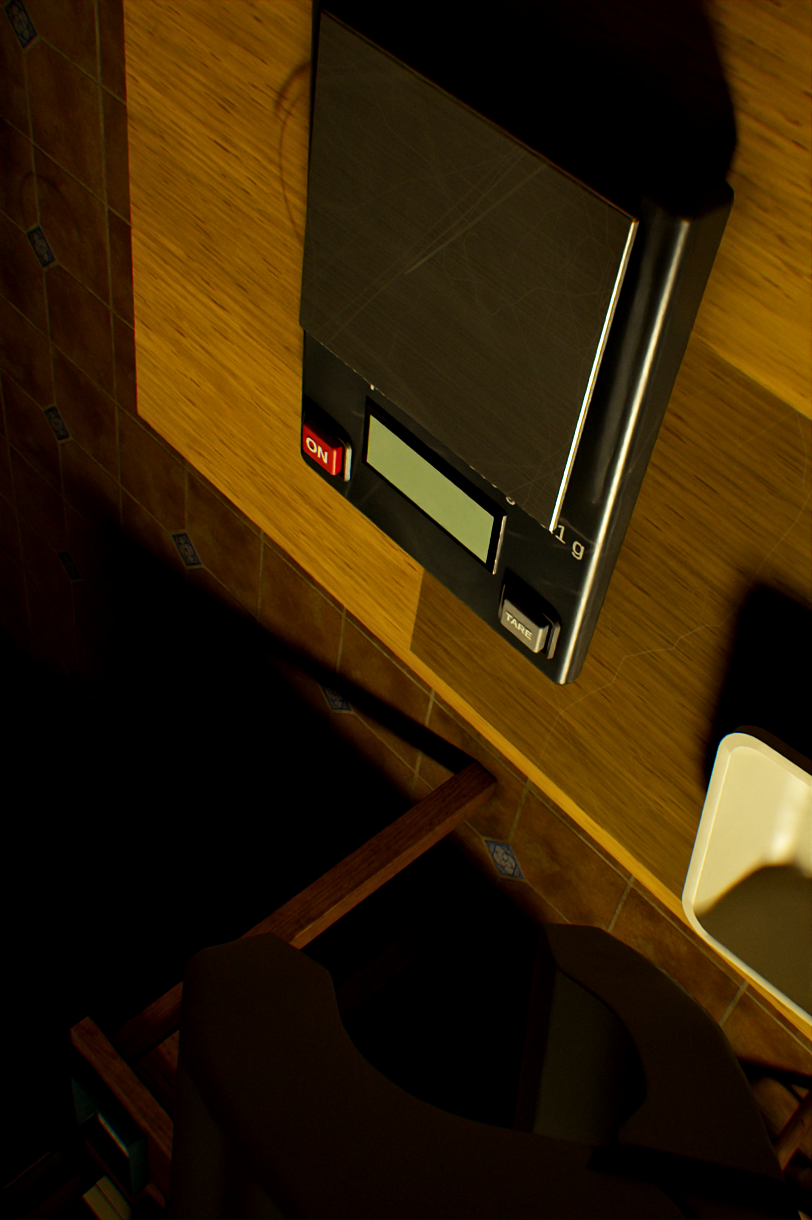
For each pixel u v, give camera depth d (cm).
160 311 49.2
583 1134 24.6
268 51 38.3
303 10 36.4
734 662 35.7
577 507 34.6
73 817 418.2
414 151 31.8
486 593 39.7
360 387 39.3
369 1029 263.3
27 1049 511.1
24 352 290.1
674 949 213.7
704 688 37.0
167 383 51.2
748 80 27.7
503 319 32.1
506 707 44.5
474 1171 19.2
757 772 35.0
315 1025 22.3
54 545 327.7
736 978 205.2
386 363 36.2
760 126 28.0
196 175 43.6
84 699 362.0
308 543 49.0
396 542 42.2
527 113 29.4
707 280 29.9
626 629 38.3
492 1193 18.9
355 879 212.3
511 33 31.6
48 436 301.0
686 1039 22.8
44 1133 480.8
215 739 309.5
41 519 326.3
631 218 28.0
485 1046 279.3
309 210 35.7
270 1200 18.7
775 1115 214.1
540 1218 18.5
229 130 41.3
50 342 278.9
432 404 35.6
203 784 327.4
